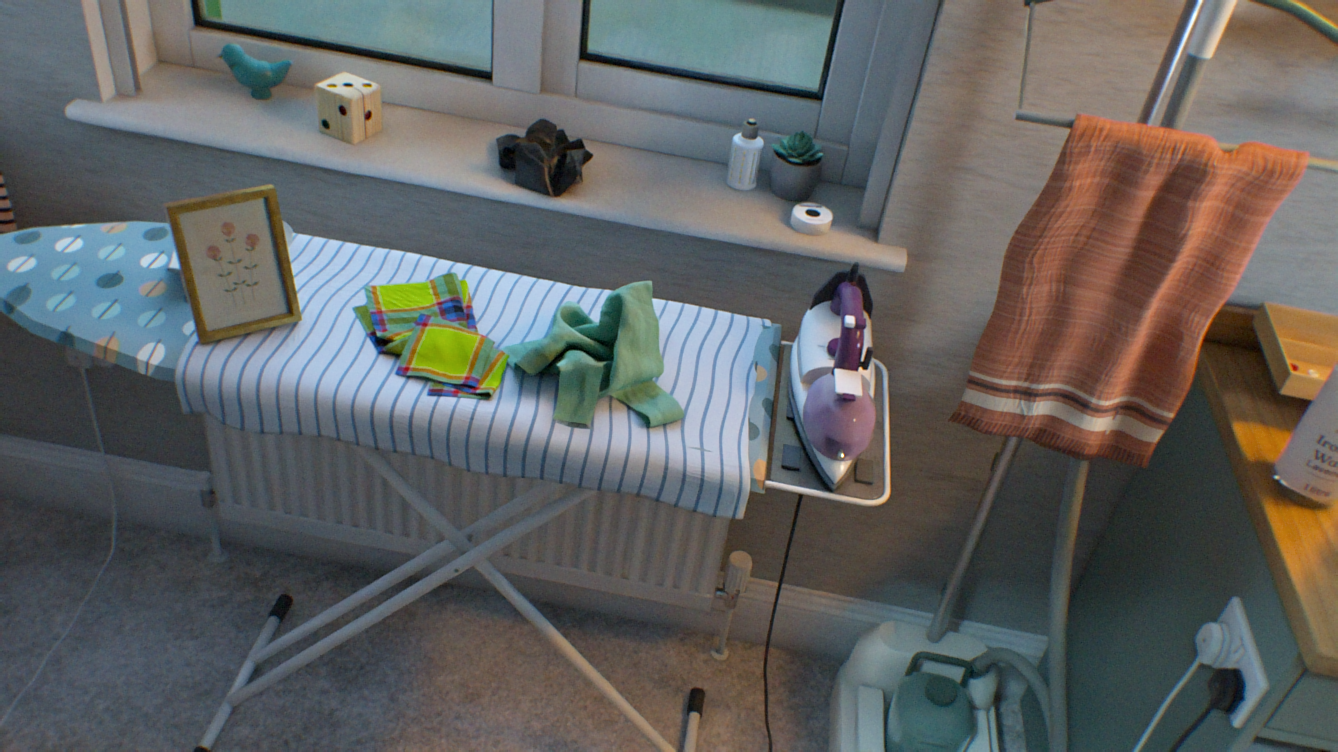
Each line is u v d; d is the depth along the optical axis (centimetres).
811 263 180.9
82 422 228.6
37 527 238.5
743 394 152.0
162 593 228.9
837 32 179.4
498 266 190.6
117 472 233.9
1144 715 172.2
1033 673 192.5
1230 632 148.7
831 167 189.4
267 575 235.2
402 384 145.7
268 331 151.1
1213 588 157.5
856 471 146.0
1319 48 150.3
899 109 167.7
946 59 158.4
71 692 209.5
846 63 180.5
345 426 144.4
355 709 213.0
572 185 180.7
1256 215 134.1
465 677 221.0
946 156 166.8
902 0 171.6
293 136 182.4
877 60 177.6
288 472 214.7
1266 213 134.0
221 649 220.1
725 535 207.9
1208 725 152.0
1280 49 151.0
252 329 149.3
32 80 183.1
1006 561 212.9
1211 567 159.2
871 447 150.8
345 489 215.2
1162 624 171.6
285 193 188.5
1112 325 145.0
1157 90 143.9
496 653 226.1
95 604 225.1
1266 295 172.4
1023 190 168.2
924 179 169.5
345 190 186.3
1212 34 130.3
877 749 201.0
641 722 201.6
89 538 237.8
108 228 165.5
